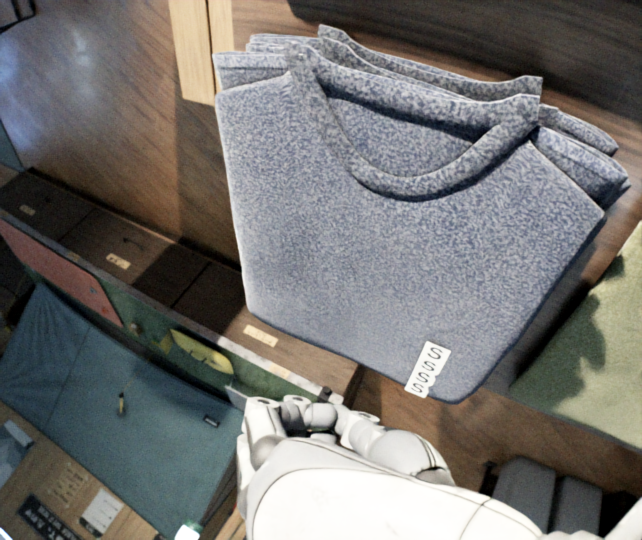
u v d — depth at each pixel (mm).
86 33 1418
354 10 232
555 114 191
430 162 232
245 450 201
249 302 428
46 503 2407
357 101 227
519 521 108
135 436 2245
